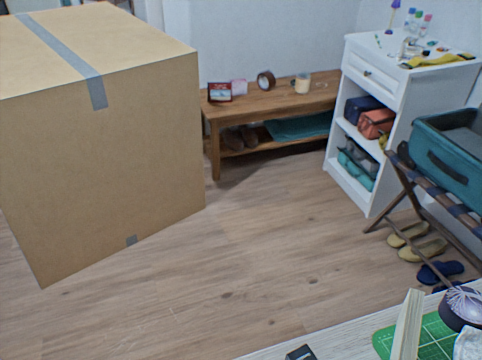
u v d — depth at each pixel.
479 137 1.623
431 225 2.149
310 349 0.674
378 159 1.982
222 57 2.368
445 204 1.513
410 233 2.088
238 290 1.800
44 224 1.623
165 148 1.813
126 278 1.847
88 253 1.852
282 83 2.479
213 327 1.656
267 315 1.703
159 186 1.913
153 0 3.707
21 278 1.844
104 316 1.692
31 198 1.527
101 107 1.512
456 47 1.874
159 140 1.767
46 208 1.590
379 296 1.788
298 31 2.432
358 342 0.705
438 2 1.923
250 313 1.709
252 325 1.665
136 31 1.825
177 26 2.499
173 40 1.743
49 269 1.758
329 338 0.710
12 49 1.622
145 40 1.736
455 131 1.673
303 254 1.973
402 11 2.149
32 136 1.406
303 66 2.595
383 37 1.969
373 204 2.124
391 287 1.828
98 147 1.593
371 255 1.976
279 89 2.413
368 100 2.181
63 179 1.570
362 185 2.254
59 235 1.697
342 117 2.297
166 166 1.874
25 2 4.570
